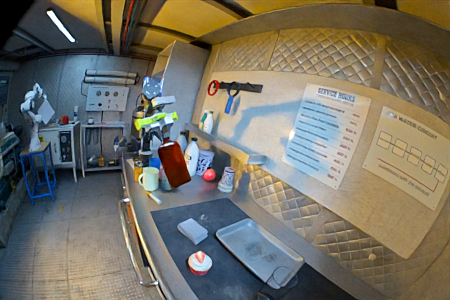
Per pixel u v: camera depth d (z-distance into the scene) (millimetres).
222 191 912
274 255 562
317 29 523
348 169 544
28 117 429
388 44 317
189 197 773
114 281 801
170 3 554
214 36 933
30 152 593
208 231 596
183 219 612
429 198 305
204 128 1064
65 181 1394
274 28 666
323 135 602
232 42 956
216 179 1051
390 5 168
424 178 321
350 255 548
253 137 876
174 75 1087
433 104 257
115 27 616
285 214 786
